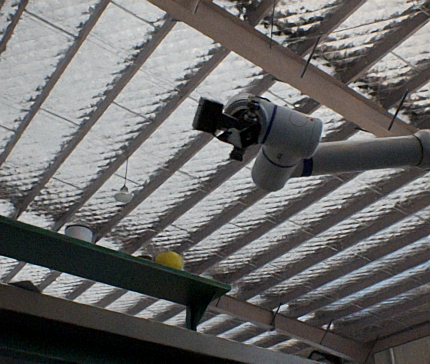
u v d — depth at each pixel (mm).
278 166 1402
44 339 923
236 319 22435
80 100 12749
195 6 9944
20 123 13527
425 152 1560
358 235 16668
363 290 19781
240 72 11829
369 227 16405
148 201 15938
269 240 17354
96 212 16532
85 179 15238
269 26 10836
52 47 11549
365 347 23097
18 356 912
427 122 12629
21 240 1597
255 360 1082
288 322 21235
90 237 1731
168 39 11223
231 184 15063
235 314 19802
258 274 19204
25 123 13083
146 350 1006
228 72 11847
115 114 13075
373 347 22840
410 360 21534
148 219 16716
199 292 1884
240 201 15729
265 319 20637
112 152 14230
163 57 11596
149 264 1725
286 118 1320
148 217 16629
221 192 15396
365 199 15186
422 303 19823
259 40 10658
